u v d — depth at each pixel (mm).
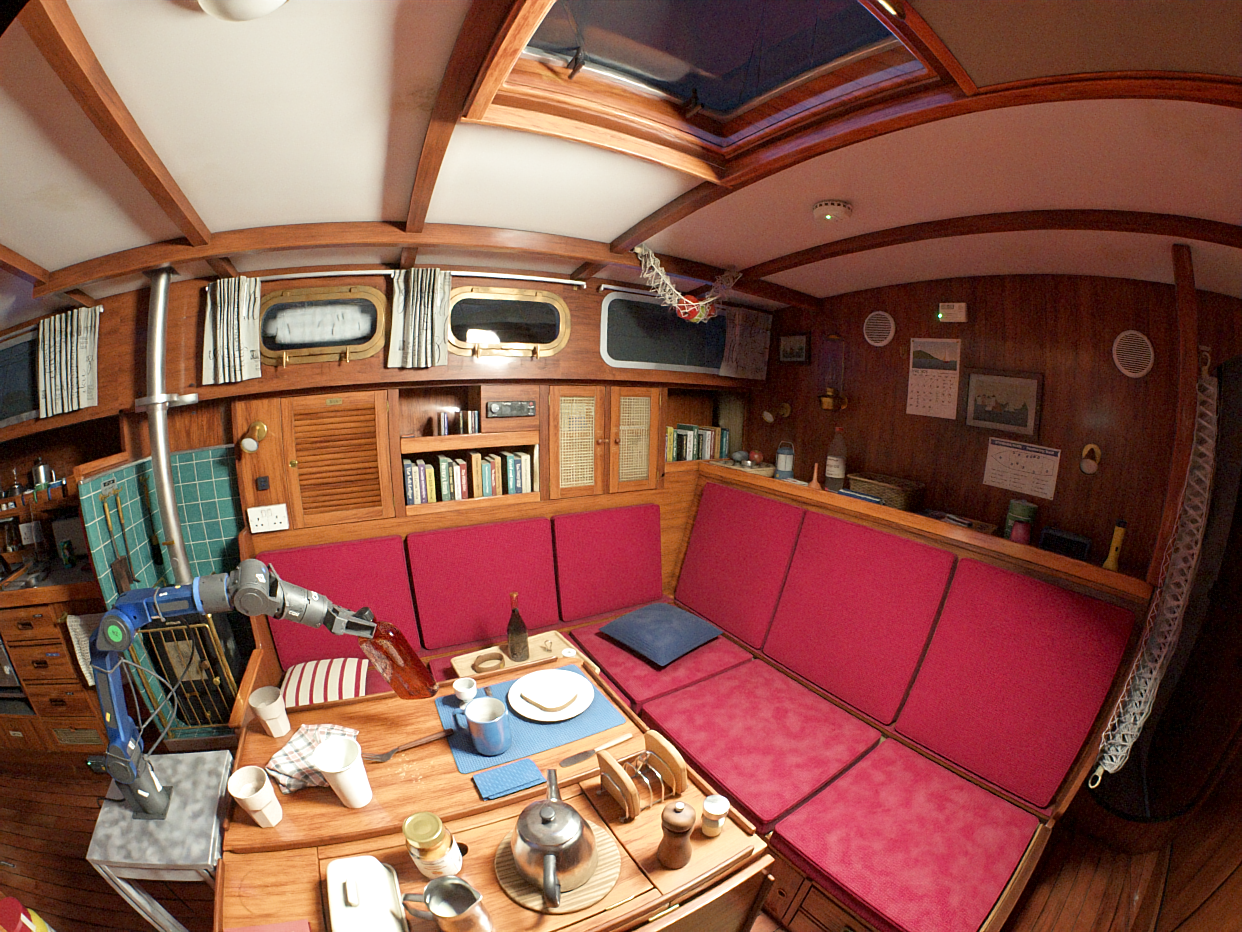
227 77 239
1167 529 612
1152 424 793
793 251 1301
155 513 950
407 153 636
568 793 677
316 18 222
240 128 364
